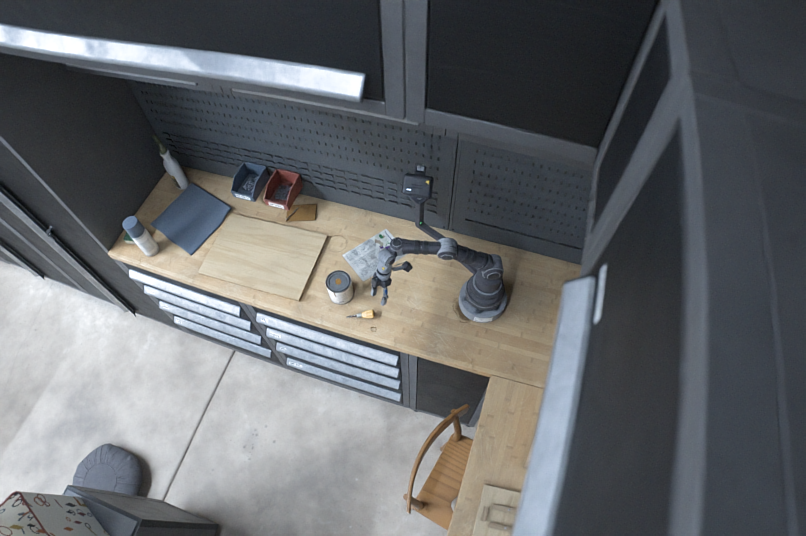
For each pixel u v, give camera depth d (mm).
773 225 264
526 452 1444
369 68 696
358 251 1842
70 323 2684
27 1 763
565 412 442
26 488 2168
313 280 1775
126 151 1797
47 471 2216
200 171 2072
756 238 259
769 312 232
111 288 2372
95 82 1544
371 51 668
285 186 1909
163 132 1983
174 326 2583
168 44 762
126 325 2686
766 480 187
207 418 2406
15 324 2672
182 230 1893
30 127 1350
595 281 516
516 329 1671
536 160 1436
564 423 435
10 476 2196
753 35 381
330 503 2195
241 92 1285
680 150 333
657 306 308
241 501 2186
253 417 2417
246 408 2442
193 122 1787
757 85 340
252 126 1706
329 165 1771
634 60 563
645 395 284
